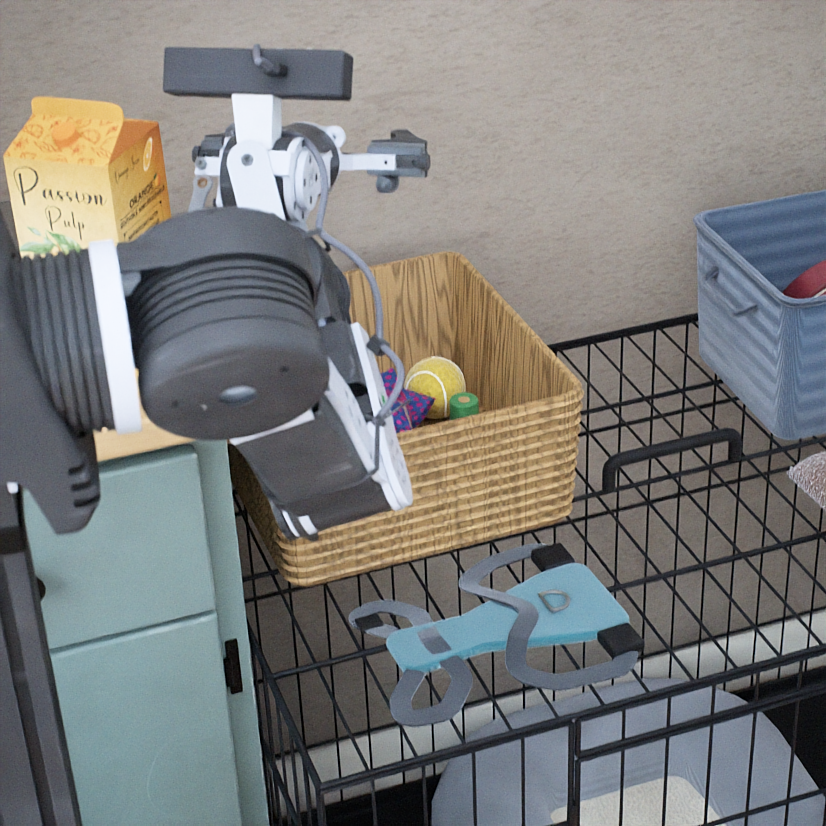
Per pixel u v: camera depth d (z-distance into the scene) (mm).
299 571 1605
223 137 1315
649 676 2362
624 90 1918
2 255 884
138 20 1696
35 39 1671
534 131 1905
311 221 1866
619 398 2068
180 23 1711
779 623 2417
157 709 1532
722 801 2079
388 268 1848
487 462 1619
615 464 1724
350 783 1415
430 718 1463
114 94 1724
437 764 2307
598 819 2094
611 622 1548
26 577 963
